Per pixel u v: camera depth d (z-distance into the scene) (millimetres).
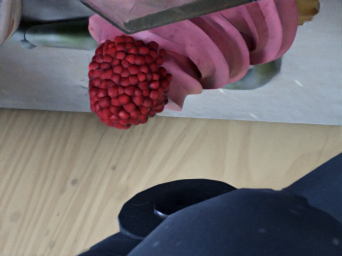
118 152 483
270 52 229
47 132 545
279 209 60
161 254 60
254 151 409
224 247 58
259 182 397
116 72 211
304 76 345
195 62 216
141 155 467
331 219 60
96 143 502
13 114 588
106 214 461
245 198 62
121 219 104
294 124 401
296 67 341
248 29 221
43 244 486
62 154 520
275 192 64
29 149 549
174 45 216
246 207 61
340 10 288
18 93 541
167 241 61
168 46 216
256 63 237
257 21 215
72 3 379
